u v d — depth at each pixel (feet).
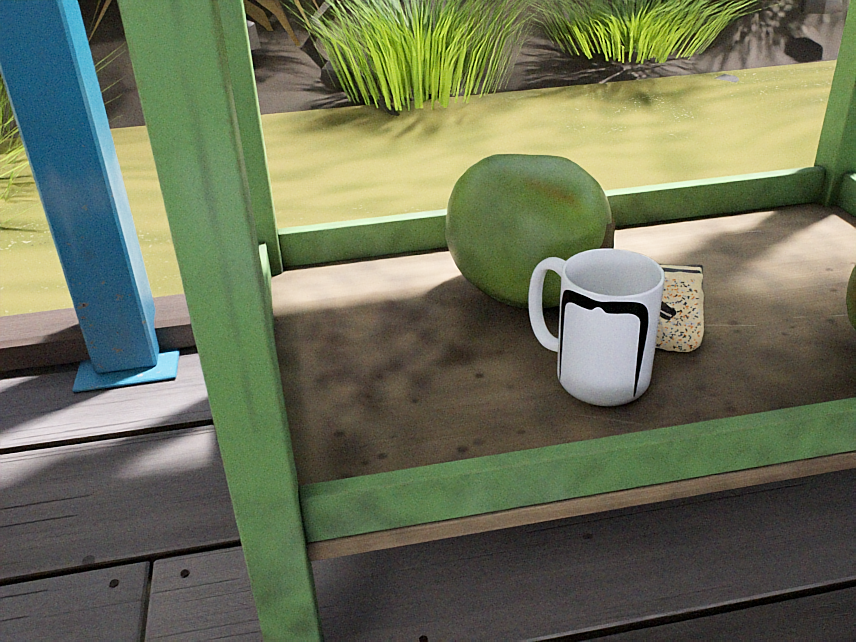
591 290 2.484
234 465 1.793
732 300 2.891
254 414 1.732
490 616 2.455
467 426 2.371
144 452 3.136
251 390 1.699
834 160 3.401
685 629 2.391
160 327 3.622
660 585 2.525
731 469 2.166
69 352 3.602
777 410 2.148
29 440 3.224
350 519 2.004
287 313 2.936
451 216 2.757
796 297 2.891
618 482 2.111
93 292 3.335
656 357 2.621
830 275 3.010
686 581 2.534
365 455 2.284
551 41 12.343
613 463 2.072
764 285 2.969
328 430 2.381
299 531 1.931
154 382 3.517
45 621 2.504
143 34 1.308
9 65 2.840
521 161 2.694
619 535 2.701
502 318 2.852
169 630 2.458
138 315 3.426
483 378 2.563
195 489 2.955
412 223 3.228
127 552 2.717
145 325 3.464
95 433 3.249
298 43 12.622
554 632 2.399
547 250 2.596
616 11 12.606
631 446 2.056
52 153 3.021
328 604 2.515
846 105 3.283
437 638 2.398
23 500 2.941
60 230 3.176
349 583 2.580
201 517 2.838
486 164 2.700
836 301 2.859
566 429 2.343
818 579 2.520
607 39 11.711
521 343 2.718
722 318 2.797
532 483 2.056
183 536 2.767
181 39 1.323
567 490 2.092
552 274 2.626
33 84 2.886
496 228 2.636
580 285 2.458
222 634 2.439
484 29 11.816
